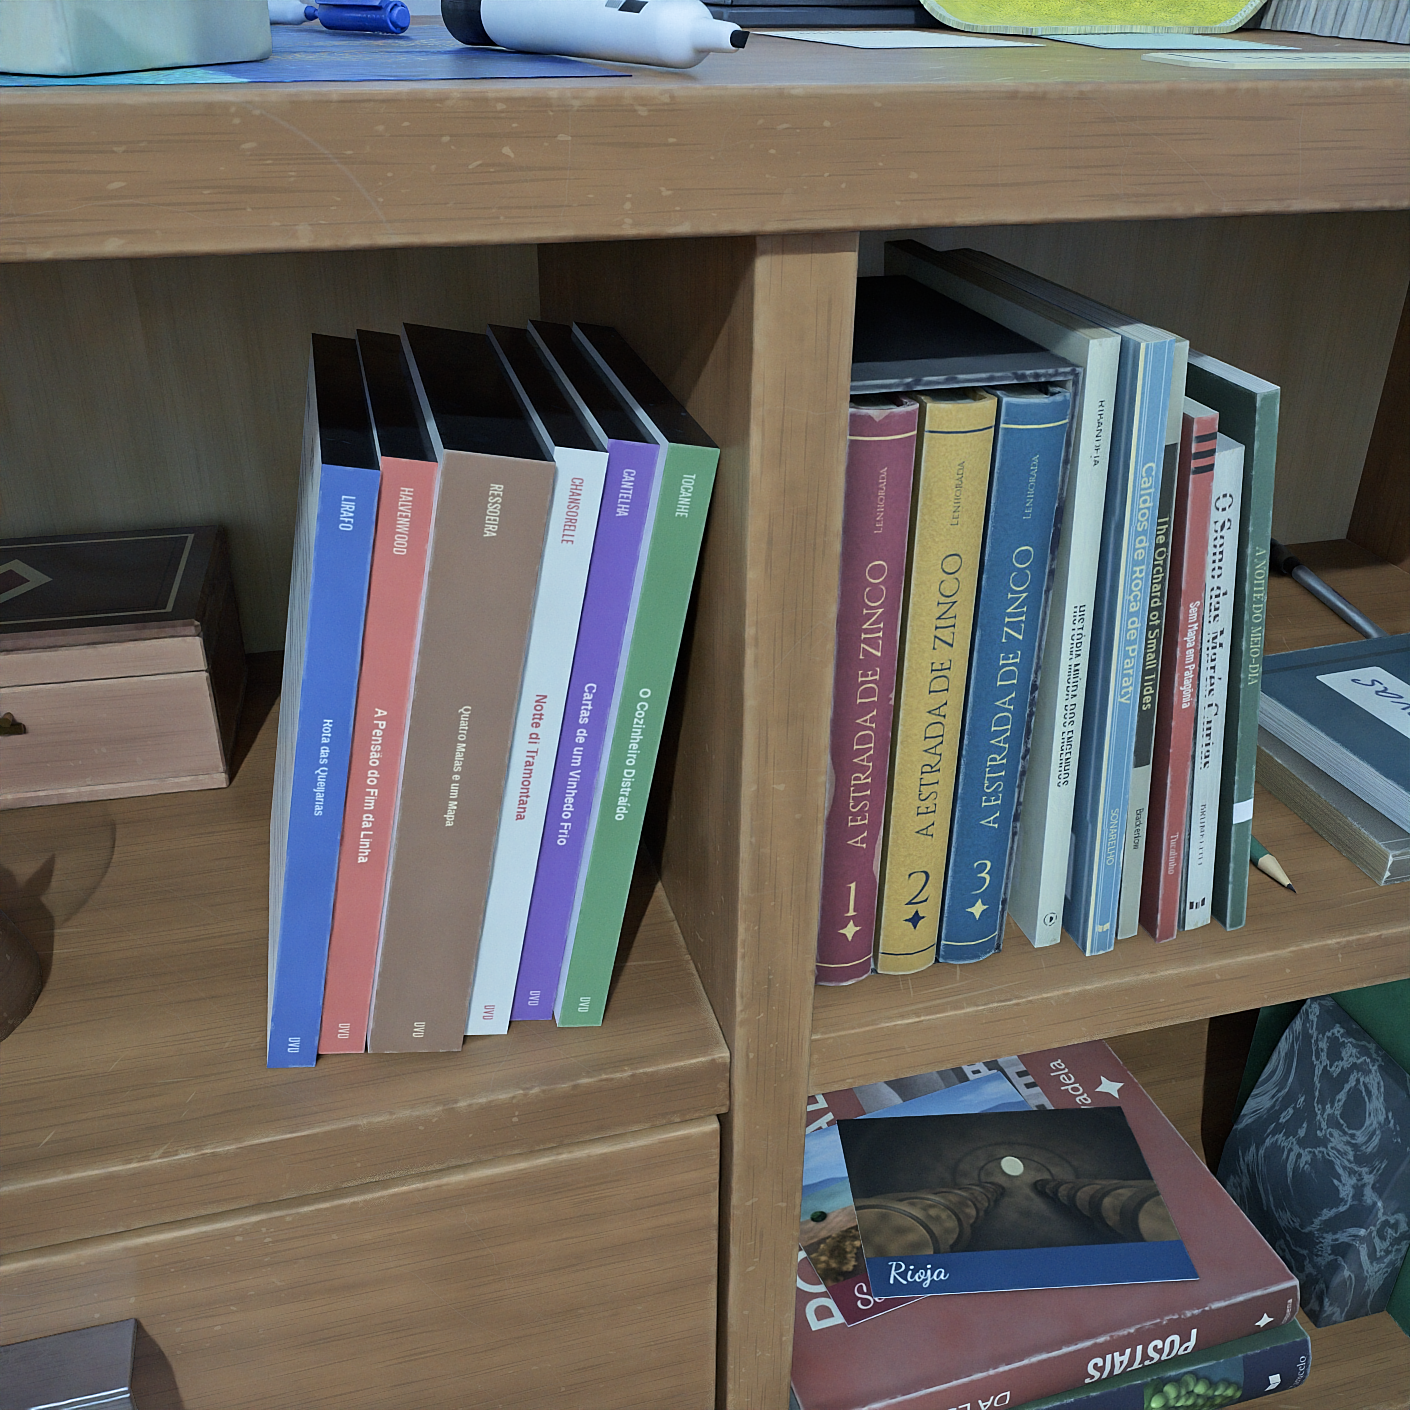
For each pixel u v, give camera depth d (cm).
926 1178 66.3
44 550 57.8
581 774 39.7
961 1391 57.1
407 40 40.4
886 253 49.3
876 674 39.5
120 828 52.9
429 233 27.8
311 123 26.3
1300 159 32.2
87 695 52.3
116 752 53.7
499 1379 46.3
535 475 34.4
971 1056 45.4
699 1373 49.0
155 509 61.9
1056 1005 45.3
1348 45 44.4
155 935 47.2
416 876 39.0
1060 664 41.7
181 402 60.1
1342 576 75.9
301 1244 41.0
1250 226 69.9
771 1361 49.5
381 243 27.7
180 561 56.9
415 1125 40.3
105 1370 39.1
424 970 40.6
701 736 41.3
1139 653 41.2
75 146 25.5
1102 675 41.8
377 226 27.5
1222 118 31.2
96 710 52.7
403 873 38.8
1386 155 32.7
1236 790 44.9
